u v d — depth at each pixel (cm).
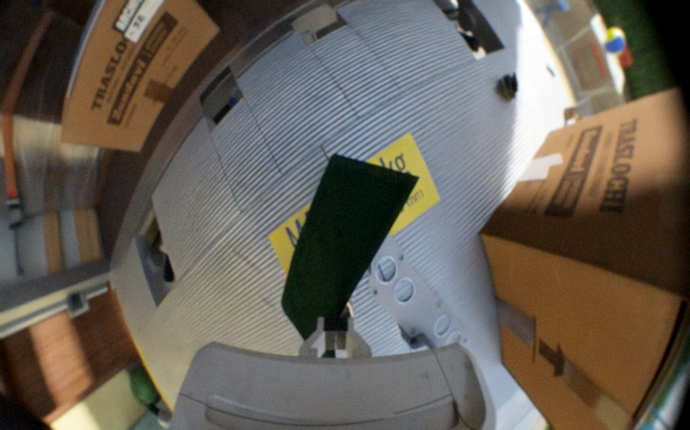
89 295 43.4
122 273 49.6
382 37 26.0
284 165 33.0
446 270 29.9
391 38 25.7
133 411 115.2
